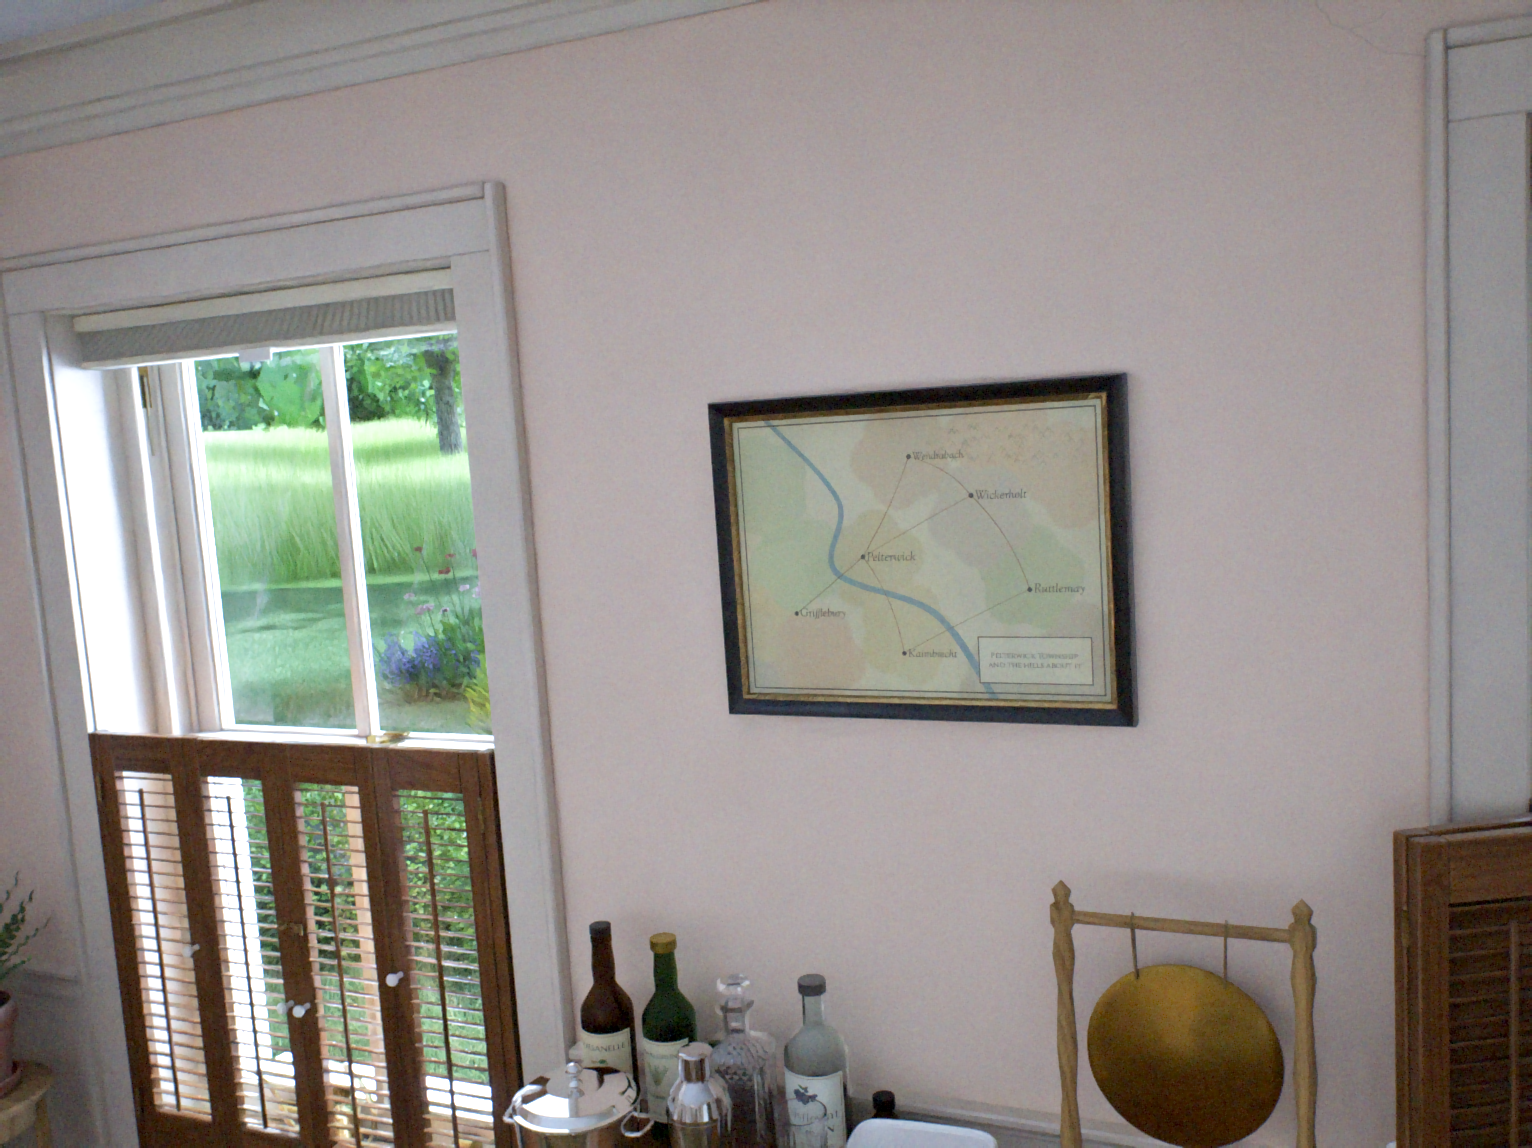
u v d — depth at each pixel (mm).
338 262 2017
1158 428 1586
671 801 1925
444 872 2093
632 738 1937
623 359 1862
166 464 2486
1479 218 1411
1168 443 1584
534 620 1957
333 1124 2253
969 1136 1626
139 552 2467
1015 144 1610
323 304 2132
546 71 1852
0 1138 2281
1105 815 1672
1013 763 1712
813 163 1715
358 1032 2217
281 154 2055
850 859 1822
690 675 1885
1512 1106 1393
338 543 2369
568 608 1952
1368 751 1539
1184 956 1656
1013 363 1645
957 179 1643
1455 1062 1424
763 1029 1912
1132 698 1608
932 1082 1816
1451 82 1405
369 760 2111
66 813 2415
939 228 1660
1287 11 1473
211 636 2522
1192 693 1610
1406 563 1497
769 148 1736
